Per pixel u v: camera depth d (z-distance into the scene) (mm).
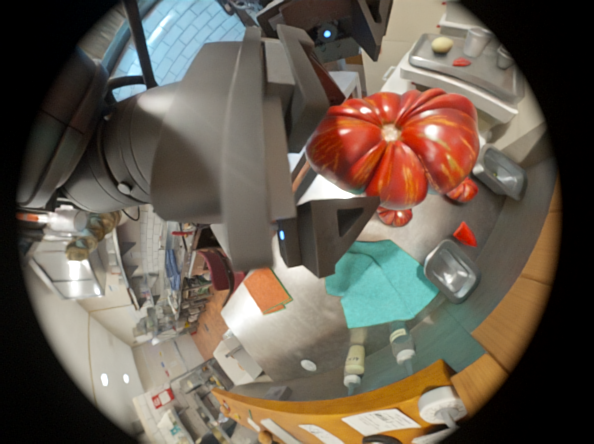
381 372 155
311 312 382
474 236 133
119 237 870
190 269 1351
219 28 408
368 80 632
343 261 322
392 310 248
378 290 280
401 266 265
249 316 532
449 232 197
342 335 311
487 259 102
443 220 211
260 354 473
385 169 51
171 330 2699
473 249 145
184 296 1746
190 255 1260
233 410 241
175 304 1595
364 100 57
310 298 393
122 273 846
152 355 1896
